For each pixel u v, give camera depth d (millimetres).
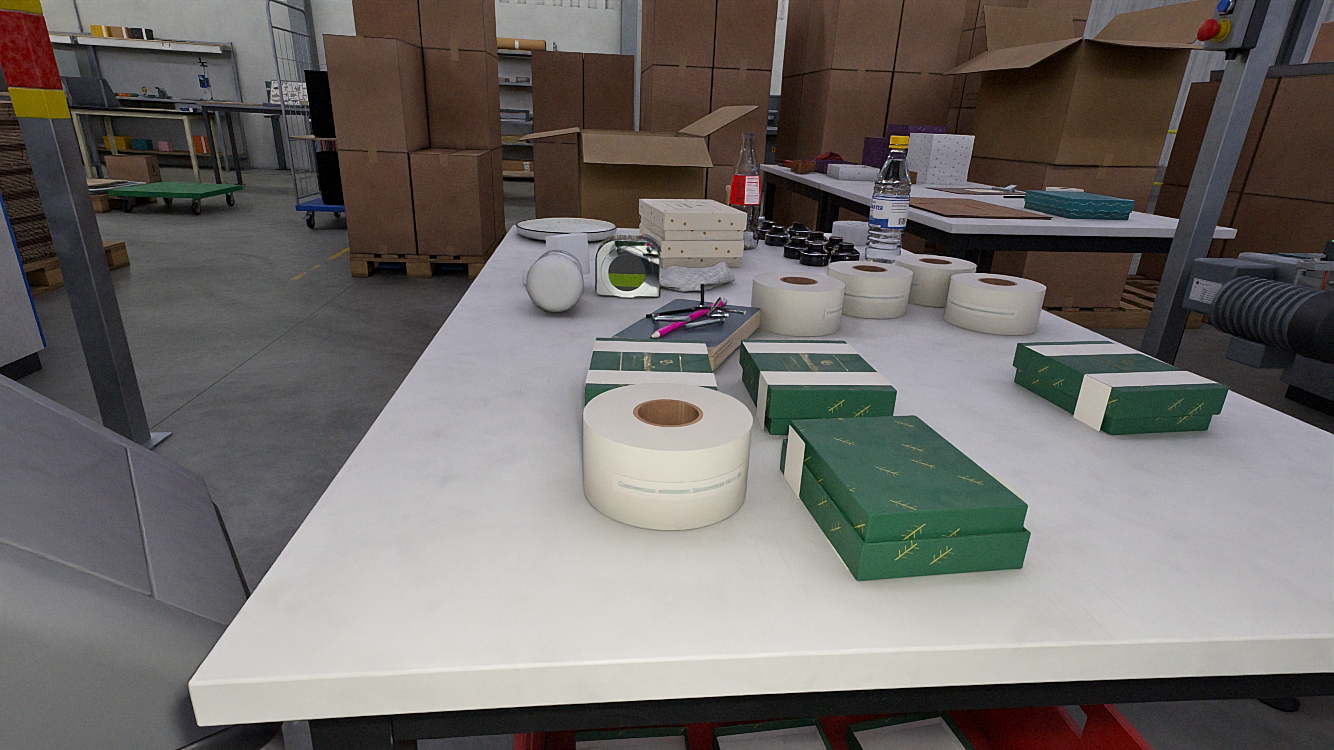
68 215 1882
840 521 402
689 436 423
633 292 954
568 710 367
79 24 9599
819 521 432
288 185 8661
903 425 485
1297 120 3750
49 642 389
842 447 448
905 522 379
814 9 4569
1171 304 1602
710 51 4516
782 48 10615
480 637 332
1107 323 3893
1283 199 3817
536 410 585
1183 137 4444
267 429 2295
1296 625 368
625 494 420
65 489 496
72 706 405
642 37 5391
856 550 382
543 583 372
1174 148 4510
